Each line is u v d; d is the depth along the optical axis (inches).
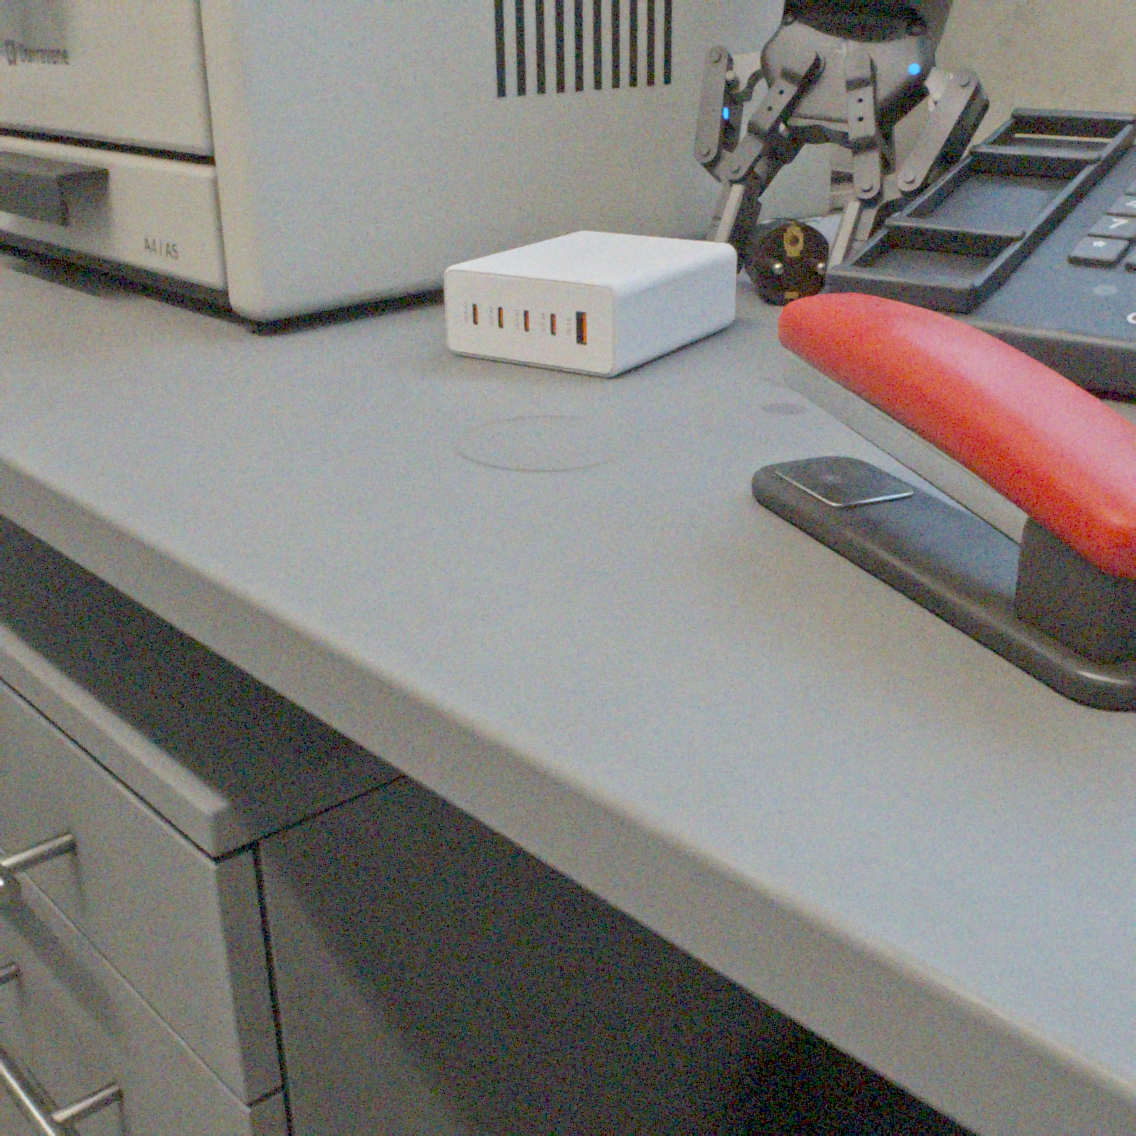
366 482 16.36
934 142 23.81
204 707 22.93
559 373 20.82
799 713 11.04
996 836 9.40
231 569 13.96
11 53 27.27
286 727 22.27
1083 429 11.41
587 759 10.44
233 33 21.27
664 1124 30.66
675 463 16.84
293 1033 22.36
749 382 20.20
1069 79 36.27
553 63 25.48
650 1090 29.89
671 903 9.72
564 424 18.40
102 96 24.87
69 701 23.29
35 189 25.64
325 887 21.96
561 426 18.31
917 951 8.30
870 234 24.38
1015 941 8.36
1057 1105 7.62
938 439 12.26
